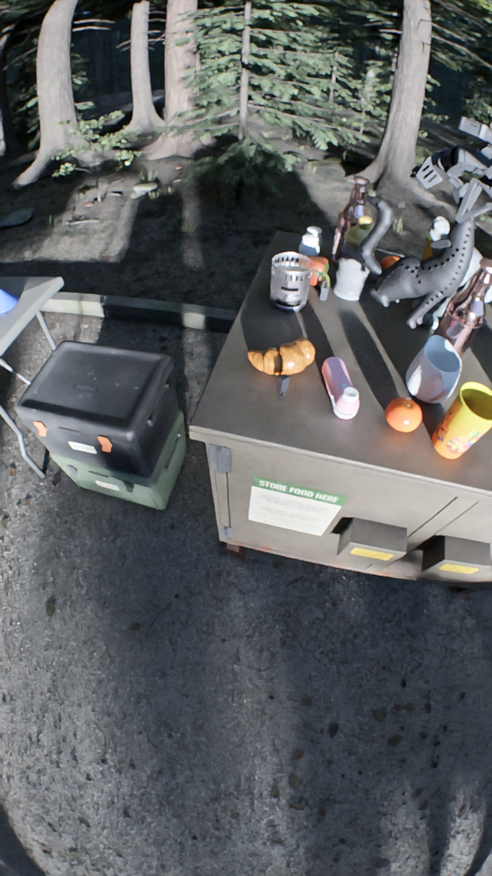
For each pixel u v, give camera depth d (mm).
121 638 1217
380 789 912
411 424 581
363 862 689
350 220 774
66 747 951
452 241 460
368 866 668
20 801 744
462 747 978
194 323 2127
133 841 741
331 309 800
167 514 1508
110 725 1029
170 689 1128
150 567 1380
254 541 1171
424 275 520
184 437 1566
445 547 800
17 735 936
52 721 1001
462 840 662
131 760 960
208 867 693
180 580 1359
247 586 1360
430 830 752
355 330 762
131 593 1317
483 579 1057
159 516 1501
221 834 806
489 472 578
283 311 785
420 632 1263
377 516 810
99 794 856
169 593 1328
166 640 1228
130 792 882
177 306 2105
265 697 1130
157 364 1164
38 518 1455
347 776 954
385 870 633
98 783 885
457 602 1325
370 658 1212
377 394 661
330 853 742
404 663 1196
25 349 2044
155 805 862
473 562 778
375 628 1276
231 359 693
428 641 1241
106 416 1042
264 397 644
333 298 826
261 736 1048
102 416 1042
